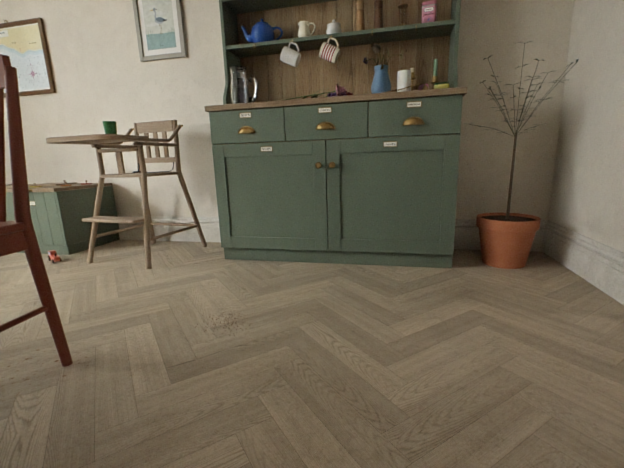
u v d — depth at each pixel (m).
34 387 0.958
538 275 1.700
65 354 1.045
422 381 0.932
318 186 1.879
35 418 0.840
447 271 1.800
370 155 1.789
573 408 0.817
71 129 2.711
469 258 2.011
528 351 1.056
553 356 1.026
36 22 2.555
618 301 1.379
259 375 0.980
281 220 1.981
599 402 0.834
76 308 1.480
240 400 0.880
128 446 0.748
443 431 0.761
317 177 1.870
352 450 0.720
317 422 0.799
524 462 0.679
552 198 2.026
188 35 2.334
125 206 2.753
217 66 2.335
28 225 0.926
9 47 2.665
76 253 2.410
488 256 1.855
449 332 1.183
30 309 1.485
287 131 1.853
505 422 0.781
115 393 0.922
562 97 1.926
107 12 2.431
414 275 1.755
